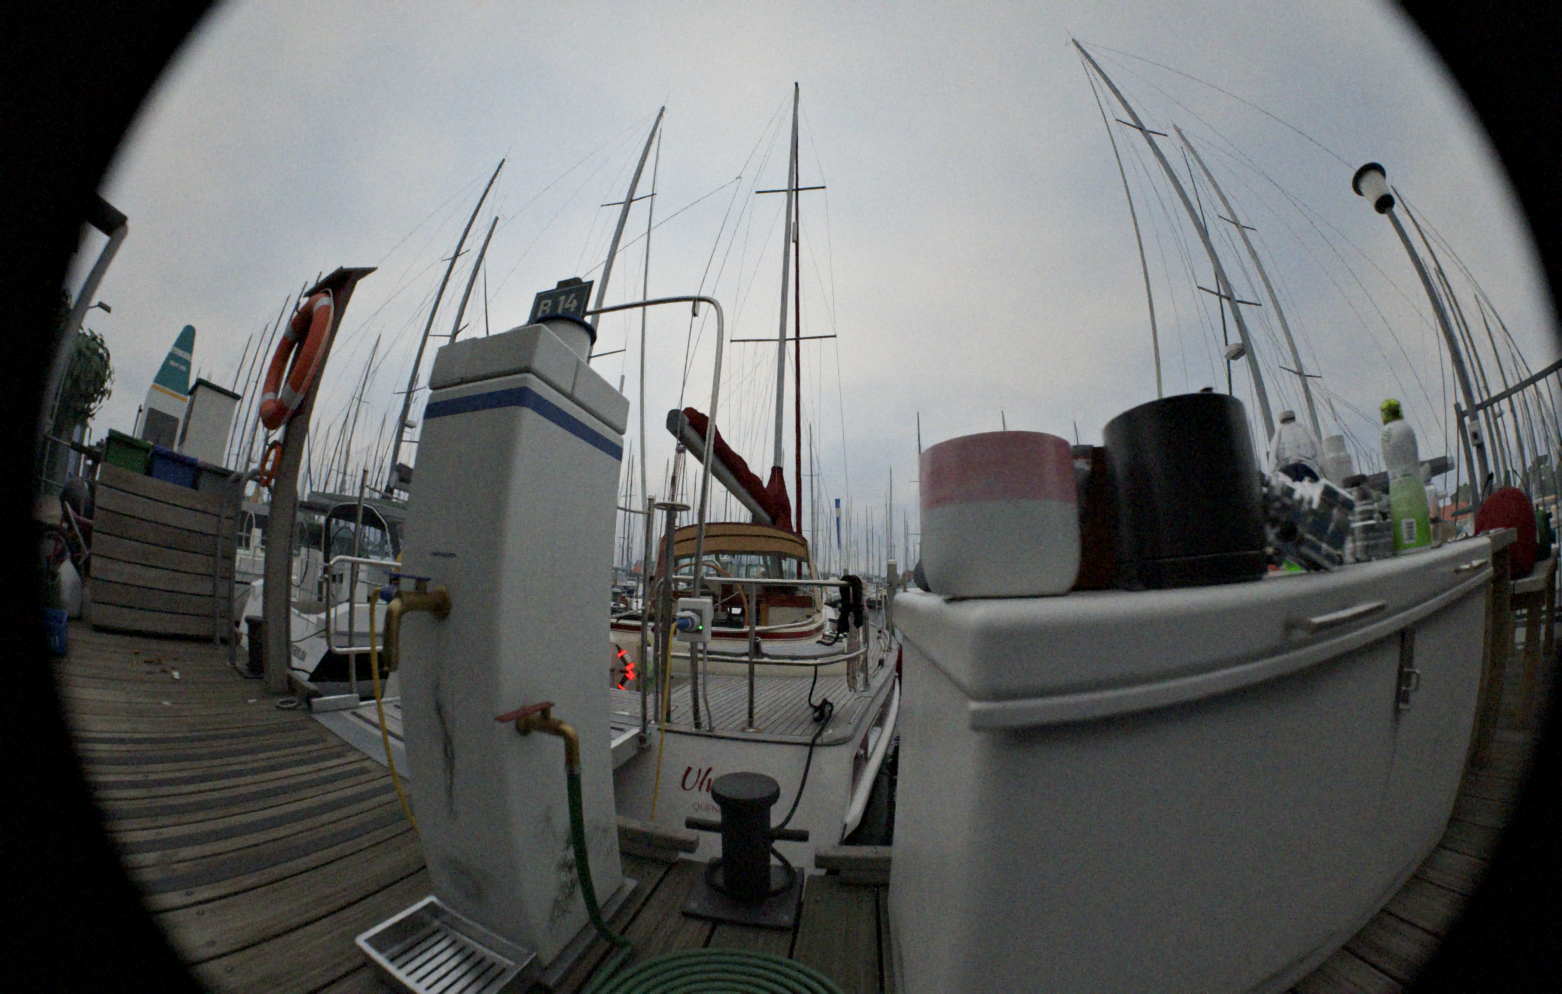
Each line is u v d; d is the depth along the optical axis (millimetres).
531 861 400
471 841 383
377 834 494
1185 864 199
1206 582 255
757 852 639
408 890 393
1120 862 211
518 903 362
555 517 555
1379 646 194
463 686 422
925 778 426
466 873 374
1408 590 182
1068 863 217
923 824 406
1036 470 304
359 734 869
